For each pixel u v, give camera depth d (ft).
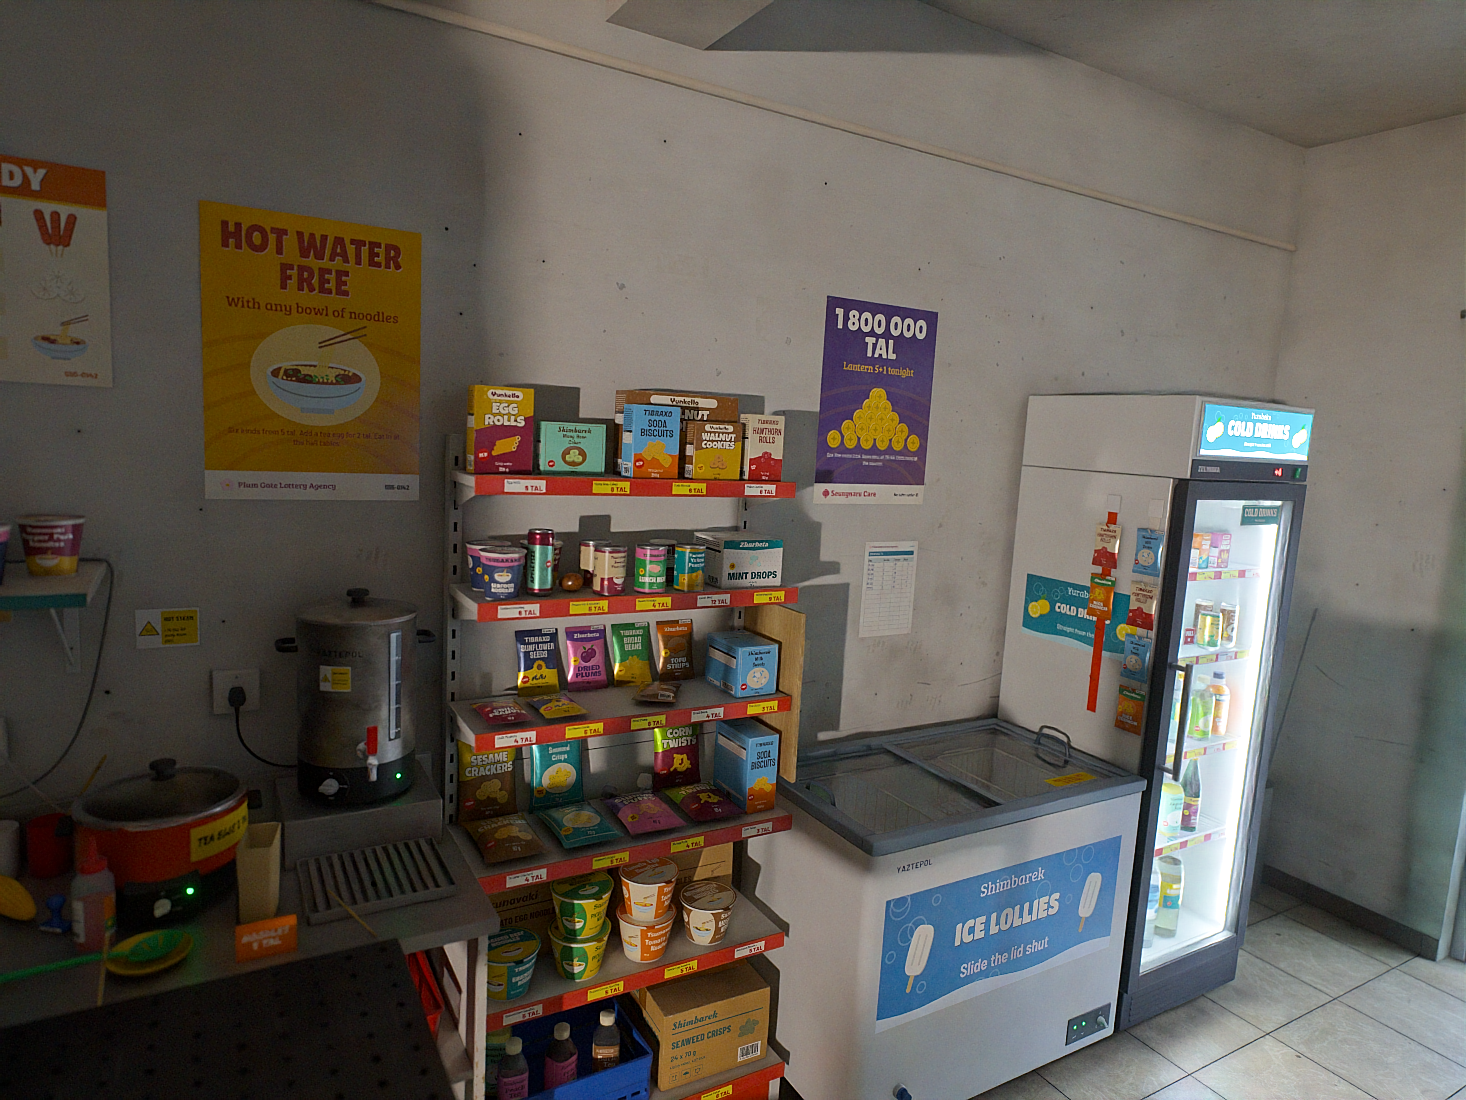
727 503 7.968
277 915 5.298
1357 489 11.366
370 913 5.375
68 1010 4.386
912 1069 7.380
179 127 5.710
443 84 6.452
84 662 5.851
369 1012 4.265
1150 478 8.471
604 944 6.918
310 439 6.333
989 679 10.182
